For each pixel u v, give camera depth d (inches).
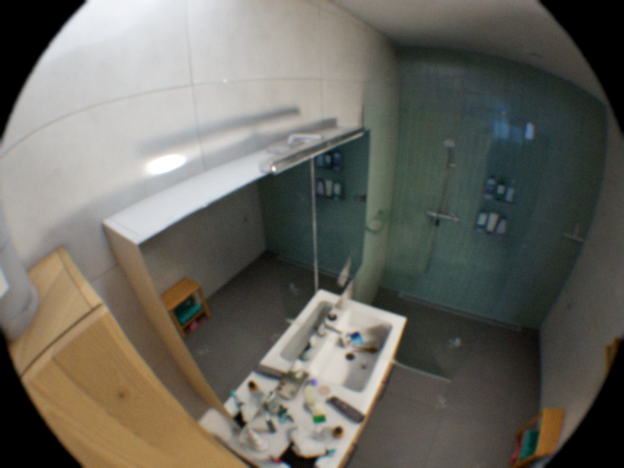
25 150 8.81
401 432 62.43
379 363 50.00
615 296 34.34
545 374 64.14
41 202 11.07
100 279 16.37
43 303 8.31
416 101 76.18
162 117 18.06
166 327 18.10
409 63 70.92
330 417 40.71
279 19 25.30
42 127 9.62
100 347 8.36
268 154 27.69
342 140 27.50
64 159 12.02
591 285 51.64
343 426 39.07
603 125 40.85
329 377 52.44
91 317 8.22
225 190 18.90
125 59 13.38
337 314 62.34
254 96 26.31
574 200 60.24
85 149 13.28
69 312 8.16
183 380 26.06
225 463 18.54
